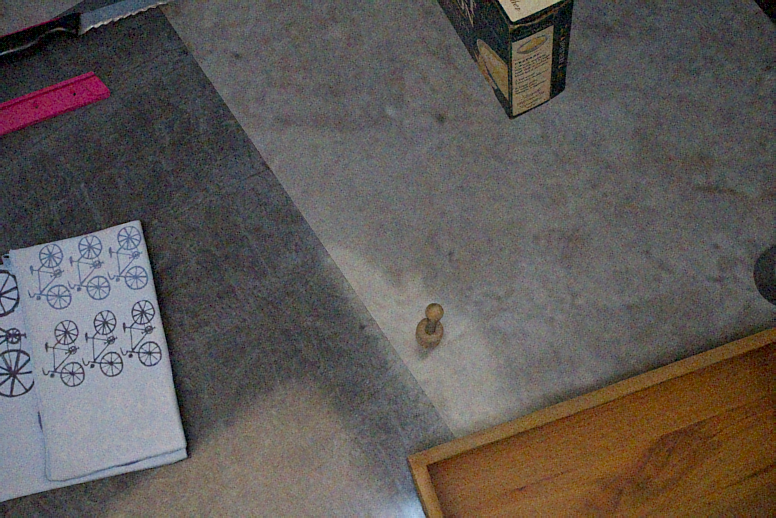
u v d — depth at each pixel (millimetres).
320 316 708
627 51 763
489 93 754
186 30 766
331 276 715
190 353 701
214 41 763
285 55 761
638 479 671
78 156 737
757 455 676
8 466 669
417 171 738
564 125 748
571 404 642
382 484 679
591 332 708
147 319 688
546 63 451
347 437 687
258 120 747
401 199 732
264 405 692
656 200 733
